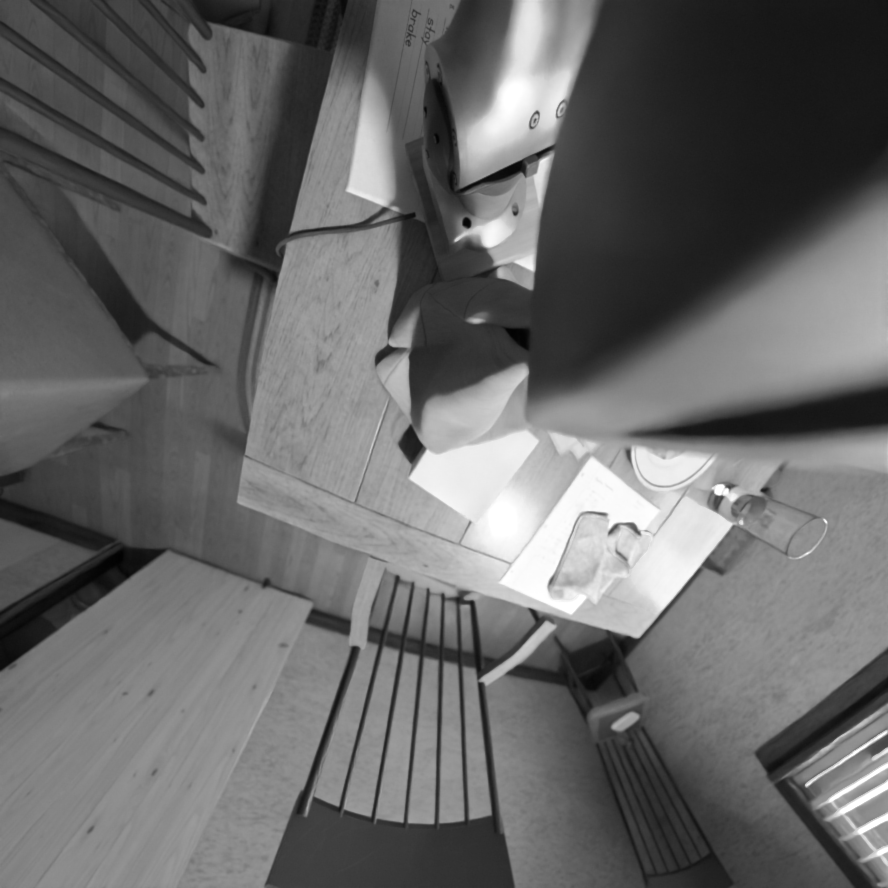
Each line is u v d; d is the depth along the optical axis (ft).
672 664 4.681
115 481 3.508
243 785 2.527
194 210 1.486
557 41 0.364
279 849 1.010
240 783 2.528
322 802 1.200
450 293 0.644
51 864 1.633
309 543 4.124
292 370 0.967
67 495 3.511
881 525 3.012
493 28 0.342
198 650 3.112
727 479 1.325
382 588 4.551
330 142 0.750
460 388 0.594
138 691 2.553
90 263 2.636
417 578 2.601
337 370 0.983
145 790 2.087
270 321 0.904
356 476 1.132
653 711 4.660
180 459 3.490
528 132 0.456
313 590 4.458
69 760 2.007
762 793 3.120
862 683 2.737
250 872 2.119
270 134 1.403
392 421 1.067
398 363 0.937
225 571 4.136
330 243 0.843
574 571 1.350
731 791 3.374
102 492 3.546
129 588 3.249
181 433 3.372
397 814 2.881
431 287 0.765
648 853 3.317
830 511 3.479
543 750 4.270
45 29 2.004
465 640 5.210
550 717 4.874
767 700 3.405
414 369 0.961
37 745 1.982
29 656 2.341
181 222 1.356
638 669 5.210
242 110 1.352
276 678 3.299
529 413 0.200
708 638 4.323
